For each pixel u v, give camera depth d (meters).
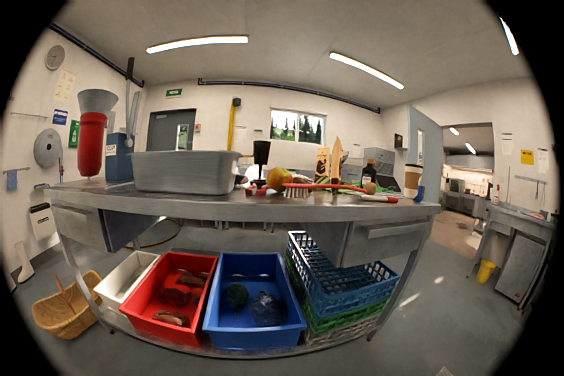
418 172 0.501
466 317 0.359
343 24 1.008
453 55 0.589
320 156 0.689
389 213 0.367
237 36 1.335
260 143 0.531
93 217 0.260
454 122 1.329
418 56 1.005
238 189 0.461
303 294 0.678
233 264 0.992
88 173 0.366
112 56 0.914
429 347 0.352
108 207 0.250
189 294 0.725
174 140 2.696
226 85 2.529
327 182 0.670
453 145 3.459
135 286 0.536
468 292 0.575
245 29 1.251
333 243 0.450
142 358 0.321
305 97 2.795
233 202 0.302
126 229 0.384
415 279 1.088
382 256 0.421
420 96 1.883
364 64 1.631
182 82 2.356
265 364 0.514
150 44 1.092
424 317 0.613
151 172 0.308
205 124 2.609
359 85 2.317
